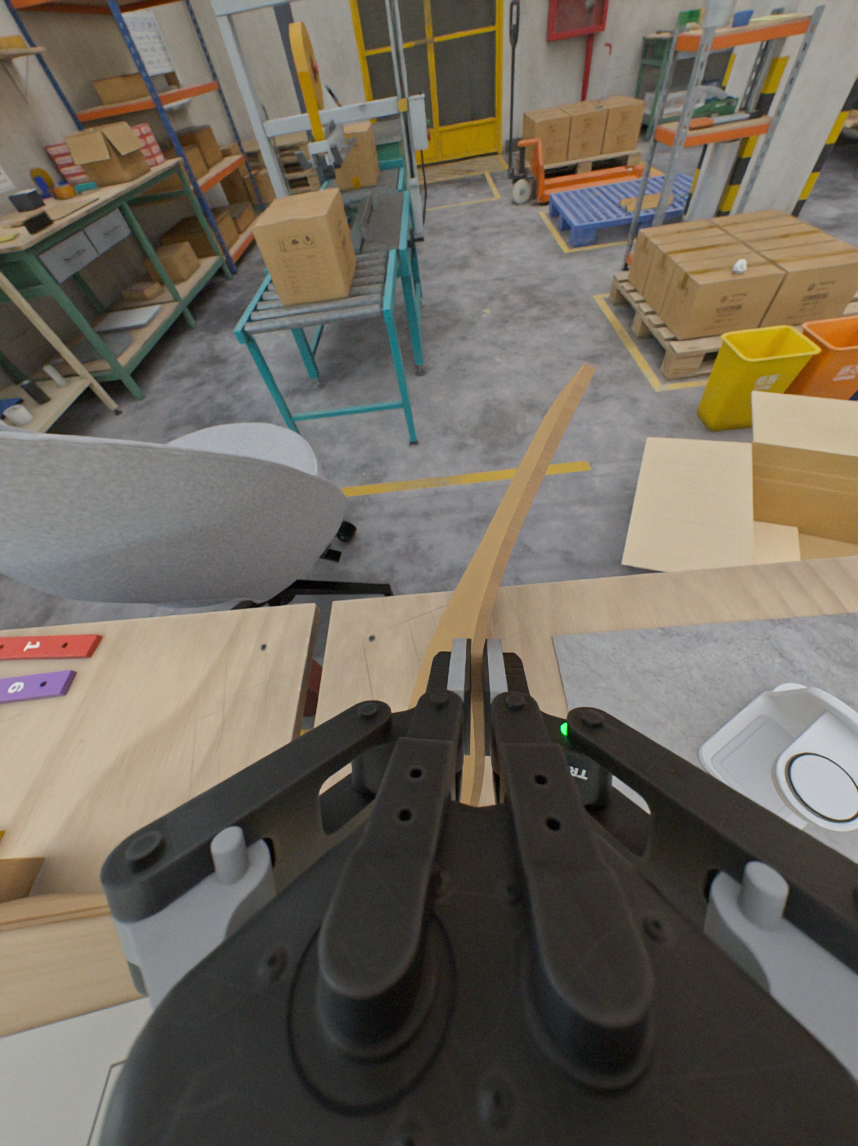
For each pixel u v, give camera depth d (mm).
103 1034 80
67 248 2041
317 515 812
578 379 120
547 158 4186
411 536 1529
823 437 1132
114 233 2347
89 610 1501
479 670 133
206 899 64
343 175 2411
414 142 1983
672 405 1809
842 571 387
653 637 368
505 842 65
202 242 3575
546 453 122
